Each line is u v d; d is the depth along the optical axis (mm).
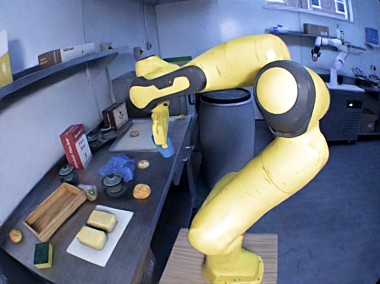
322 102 299
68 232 655
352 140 2631
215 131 1739
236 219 410
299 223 1587
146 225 694
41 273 464
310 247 1333
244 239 784
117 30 1734
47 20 863
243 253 619
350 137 2404
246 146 1804
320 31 2239
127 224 701
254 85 316
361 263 988
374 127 2503
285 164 334
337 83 2219
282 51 344
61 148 1119
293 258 1290
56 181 955
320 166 315
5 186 668
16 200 726
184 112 1608
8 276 513
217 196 449
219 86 449
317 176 2091
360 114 2219
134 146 1212
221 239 407
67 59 836
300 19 2425
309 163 312
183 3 2618
